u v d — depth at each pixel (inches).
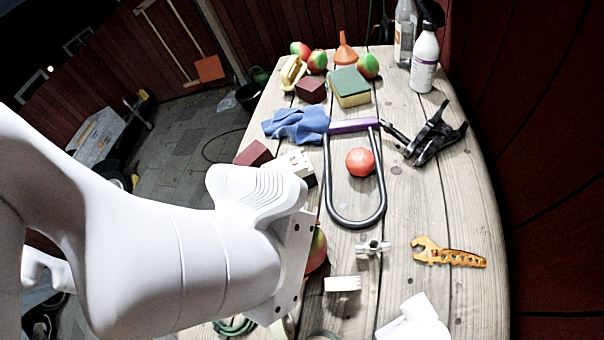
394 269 10.70
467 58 13.73
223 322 11.35
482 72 11.76
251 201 5.20
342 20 62.97
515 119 8.55
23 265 8.13
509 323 5.90
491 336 6.06
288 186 4.78
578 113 3.53
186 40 80.41
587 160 3.20
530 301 5.29
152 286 2.11
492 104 11.09
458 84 16.54
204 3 60.95
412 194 12.91
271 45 78.47
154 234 2.53
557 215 4.89
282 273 5.26
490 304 7.14
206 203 62.56
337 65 24.39
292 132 18.08
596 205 2.59
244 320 10.64
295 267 6.57
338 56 23.75
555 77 4.59
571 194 4.20
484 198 10.68
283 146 19.04
